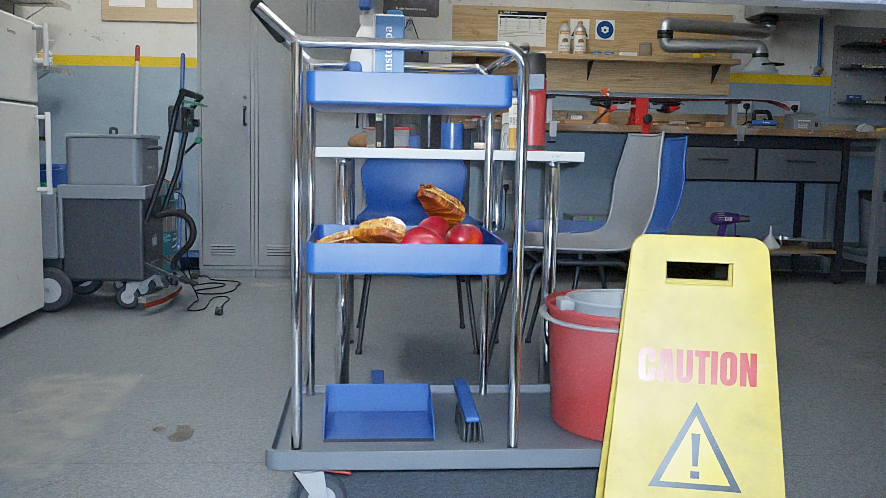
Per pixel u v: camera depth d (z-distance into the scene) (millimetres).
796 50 5486
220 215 4835
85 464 1997
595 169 5470
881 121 5590
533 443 1776
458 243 1832
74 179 3776
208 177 4805
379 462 1658
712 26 5136
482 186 5423
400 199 3502
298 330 1630
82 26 5110
